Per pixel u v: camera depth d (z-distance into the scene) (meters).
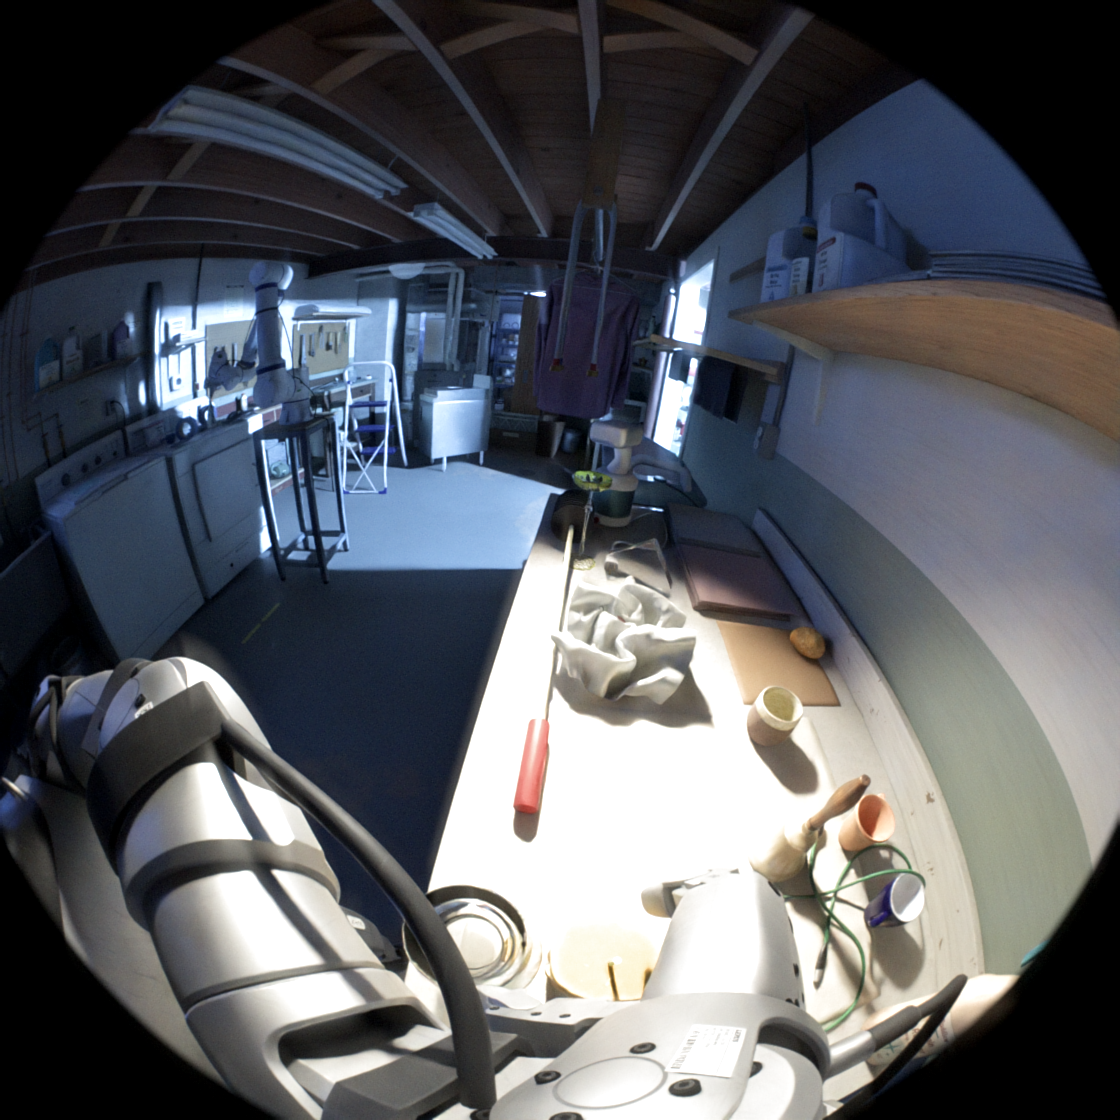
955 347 0.236
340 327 3.271
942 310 0.180
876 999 0.108
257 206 1.066
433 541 2.562
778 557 0.902
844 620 0.603
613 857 0.320
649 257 2.326
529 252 2.391
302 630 1.679
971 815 0.211
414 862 0.925
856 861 0.282
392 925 0.727
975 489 0.316
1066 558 0.149
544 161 1.293
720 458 1.499
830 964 0.176
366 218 1.723
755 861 0.303
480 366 5.008
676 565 0.839
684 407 3.433
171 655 1.292
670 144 0.939
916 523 0.452
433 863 0.936
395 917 0.752
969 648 0.310
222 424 1.541
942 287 0.151
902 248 0.300
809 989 0.158
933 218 0.221
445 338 3.659
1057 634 0.155
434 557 2.397
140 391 1.248
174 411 1.476
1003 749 0.202
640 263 2.364
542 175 1.482
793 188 0.661
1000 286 0.083
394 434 4.342
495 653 1.778
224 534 1.719
